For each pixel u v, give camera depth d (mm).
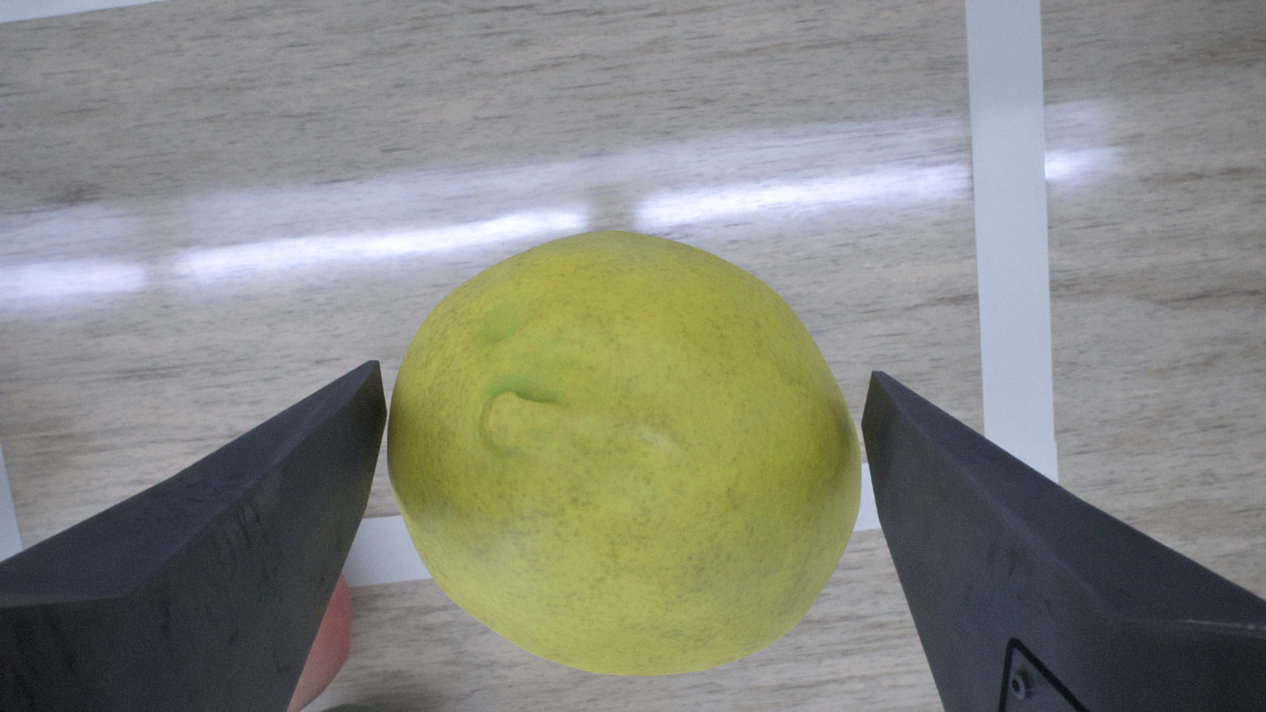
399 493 118
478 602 116
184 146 346
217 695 88
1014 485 93
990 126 348
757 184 351
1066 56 344
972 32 342
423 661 379
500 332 111
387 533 370
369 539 371
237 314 356
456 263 354
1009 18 342
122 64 341
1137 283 358
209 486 90
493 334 111
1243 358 363
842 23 342
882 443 118
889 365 362
